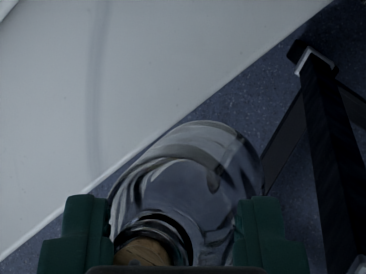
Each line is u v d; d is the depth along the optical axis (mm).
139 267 162
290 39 1324
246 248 231
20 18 437
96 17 433
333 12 1311
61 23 435
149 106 439
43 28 436
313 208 1367
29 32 437
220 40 430
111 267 162
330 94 993
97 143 444
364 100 1136
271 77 1337
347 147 780
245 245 232
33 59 440
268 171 1153
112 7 432
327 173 719
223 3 427
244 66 432
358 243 536
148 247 235
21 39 438
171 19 430
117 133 442
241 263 226
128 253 236
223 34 429
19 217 455
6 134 448
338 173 681
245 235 236
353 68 1323
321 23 1316
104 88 439
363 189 671
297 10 424
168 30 431
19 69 441
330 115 872
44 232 1412
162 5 429
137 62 435
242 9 426
